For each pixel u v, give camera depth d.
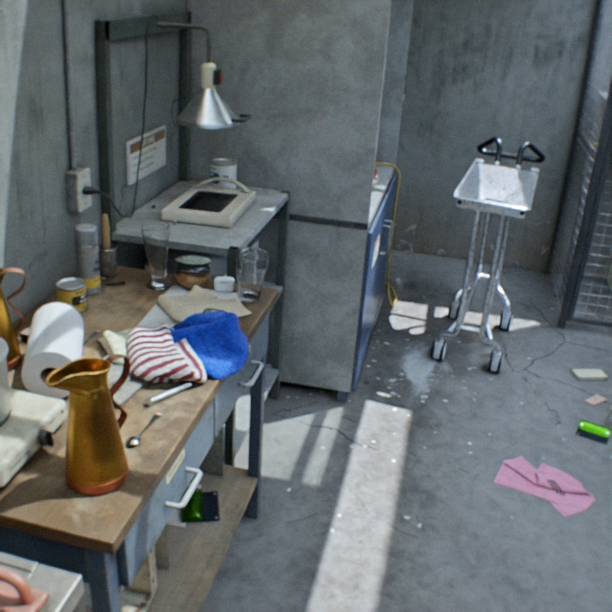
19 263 1.844
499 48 4.379
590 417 3.249
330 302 3.040
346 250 2.926
